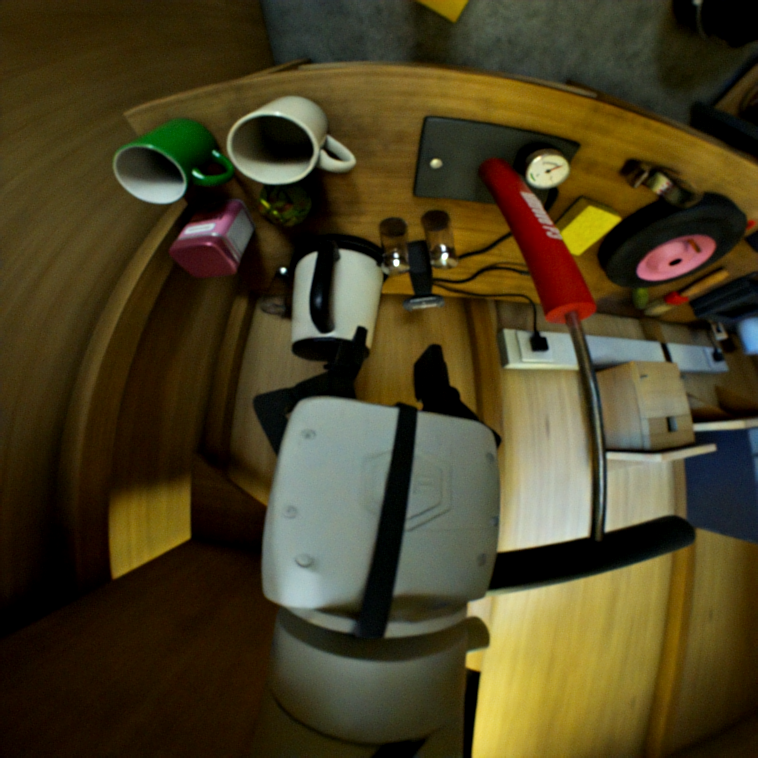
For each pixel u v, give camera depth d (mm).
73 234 173
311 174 256
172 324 370
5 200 101
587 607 324
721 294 327
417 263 363
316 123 151
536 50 325
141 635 104
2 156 84
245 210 307
